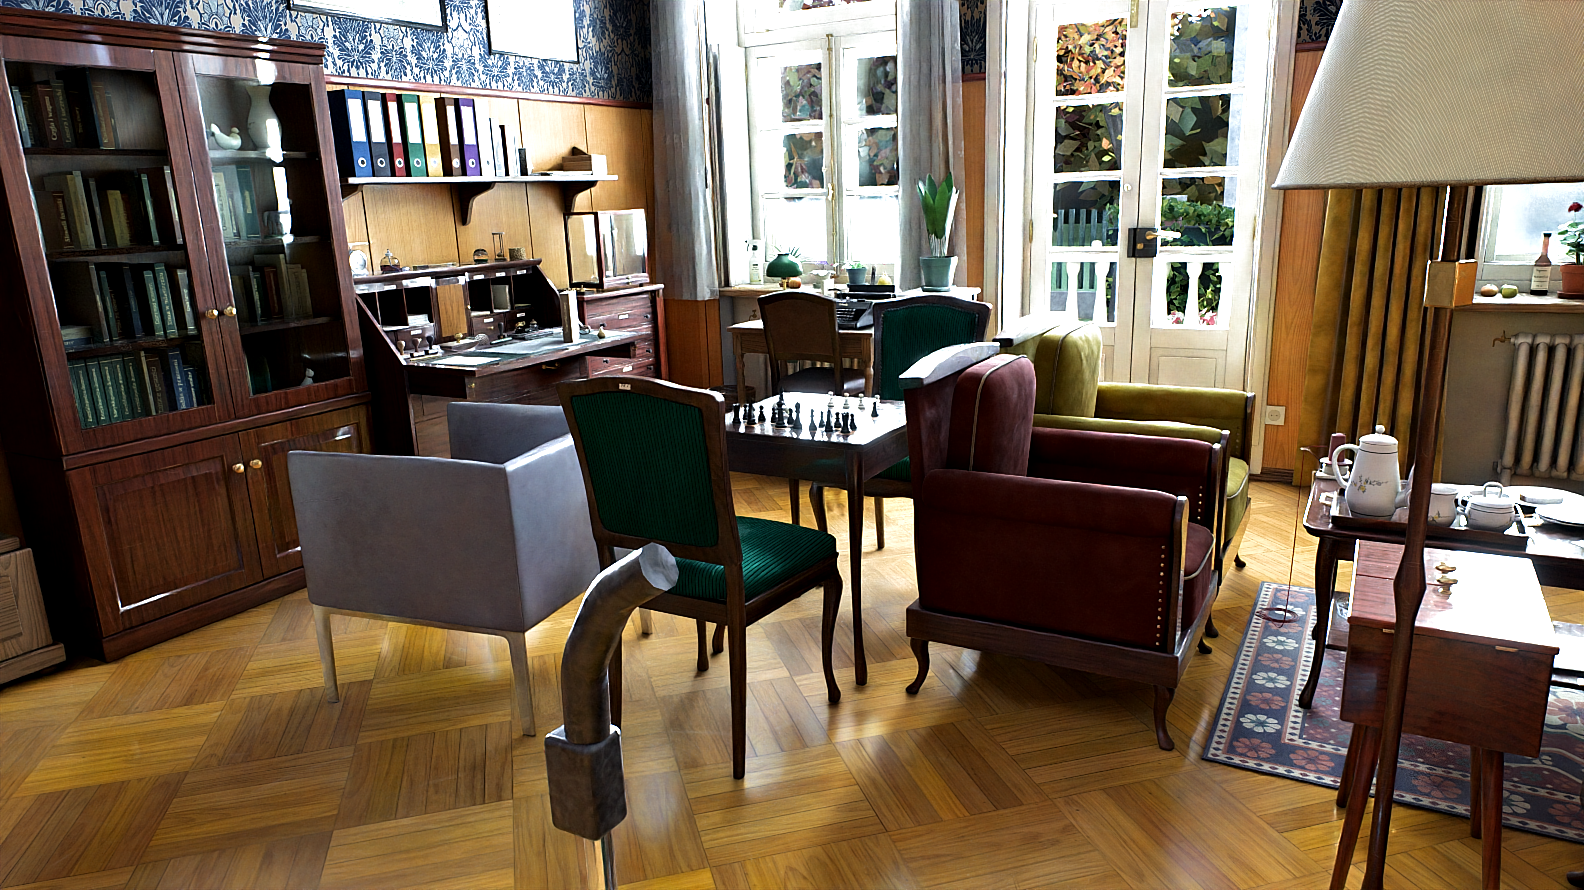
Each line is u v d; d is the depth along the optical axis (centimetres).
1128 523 238.8
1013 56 487.8
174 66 319.9
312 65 359.7
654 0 549.1
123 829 232.3
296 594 370.5
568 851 218.6
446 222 464.9
